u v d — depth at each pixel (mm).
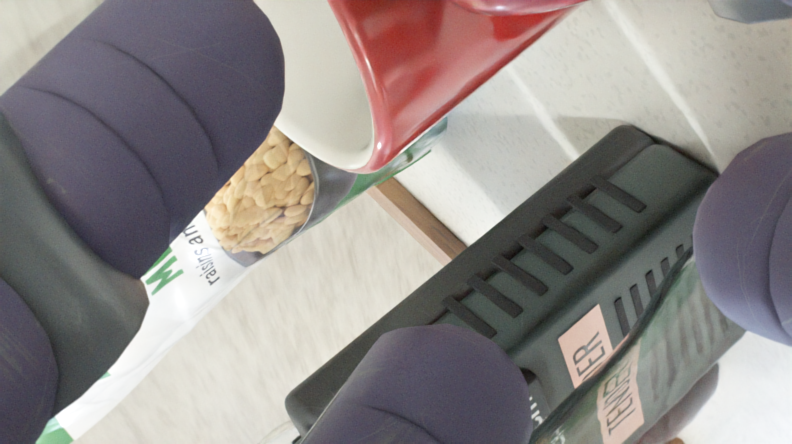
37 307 101
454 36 188
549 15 204
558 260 321
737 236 123
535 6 163
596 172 341
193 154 112
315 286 694
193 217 116
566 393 330
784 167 123
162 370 645
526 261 325
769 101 293
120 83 109
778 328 123
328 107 232
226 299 642
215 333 656
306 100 235
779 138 130
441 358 134
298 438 335
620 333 332
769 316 122
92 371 104
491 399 133
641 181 331
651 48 319
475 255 333
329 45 241
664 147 338
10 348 95
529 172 427
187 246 405
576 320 318
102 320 105
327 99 234
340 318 738
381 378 134
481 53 196
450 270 332
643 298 331
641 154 338
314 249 668
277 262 652
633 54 327
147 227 109
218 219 401
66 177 104
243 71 116
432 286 331
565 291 316
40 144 105
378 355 138
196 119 113
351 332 760
